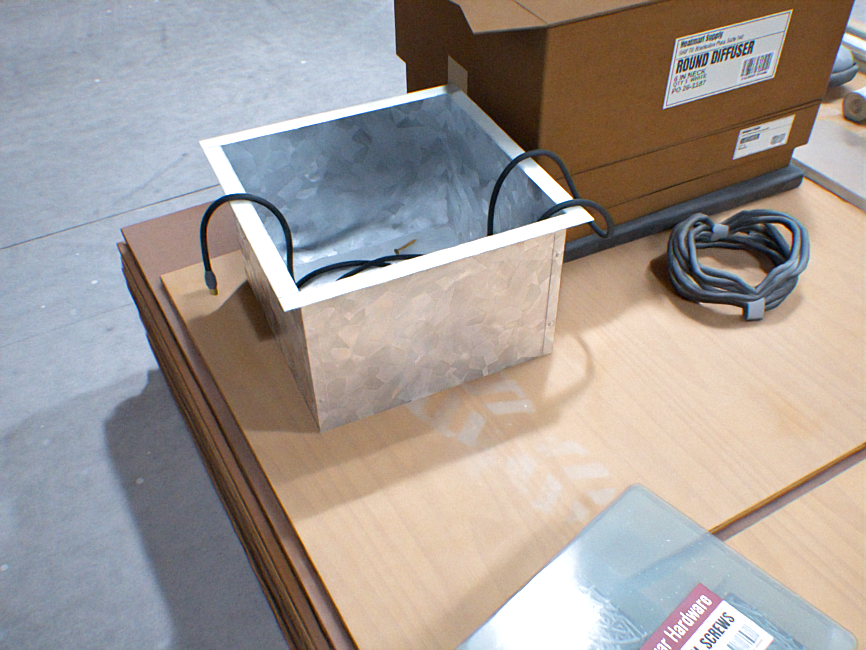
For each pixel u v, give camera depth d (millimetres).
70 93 1984
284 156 930
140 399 1281
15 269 1510
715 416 851
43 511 1135
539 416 853
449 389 880
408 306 782
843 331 939
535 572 725
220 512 1132
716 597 638
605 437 832
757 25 935
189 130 1857
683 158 1016
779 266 939
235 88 1996
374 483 794
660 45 888
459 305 810
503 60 905
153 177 1723
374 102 954
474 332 844
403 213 1050
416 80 1155
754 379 887
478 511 771
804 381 885
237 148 900
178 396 1111
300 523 763
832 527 755
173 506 1140
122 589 1050
